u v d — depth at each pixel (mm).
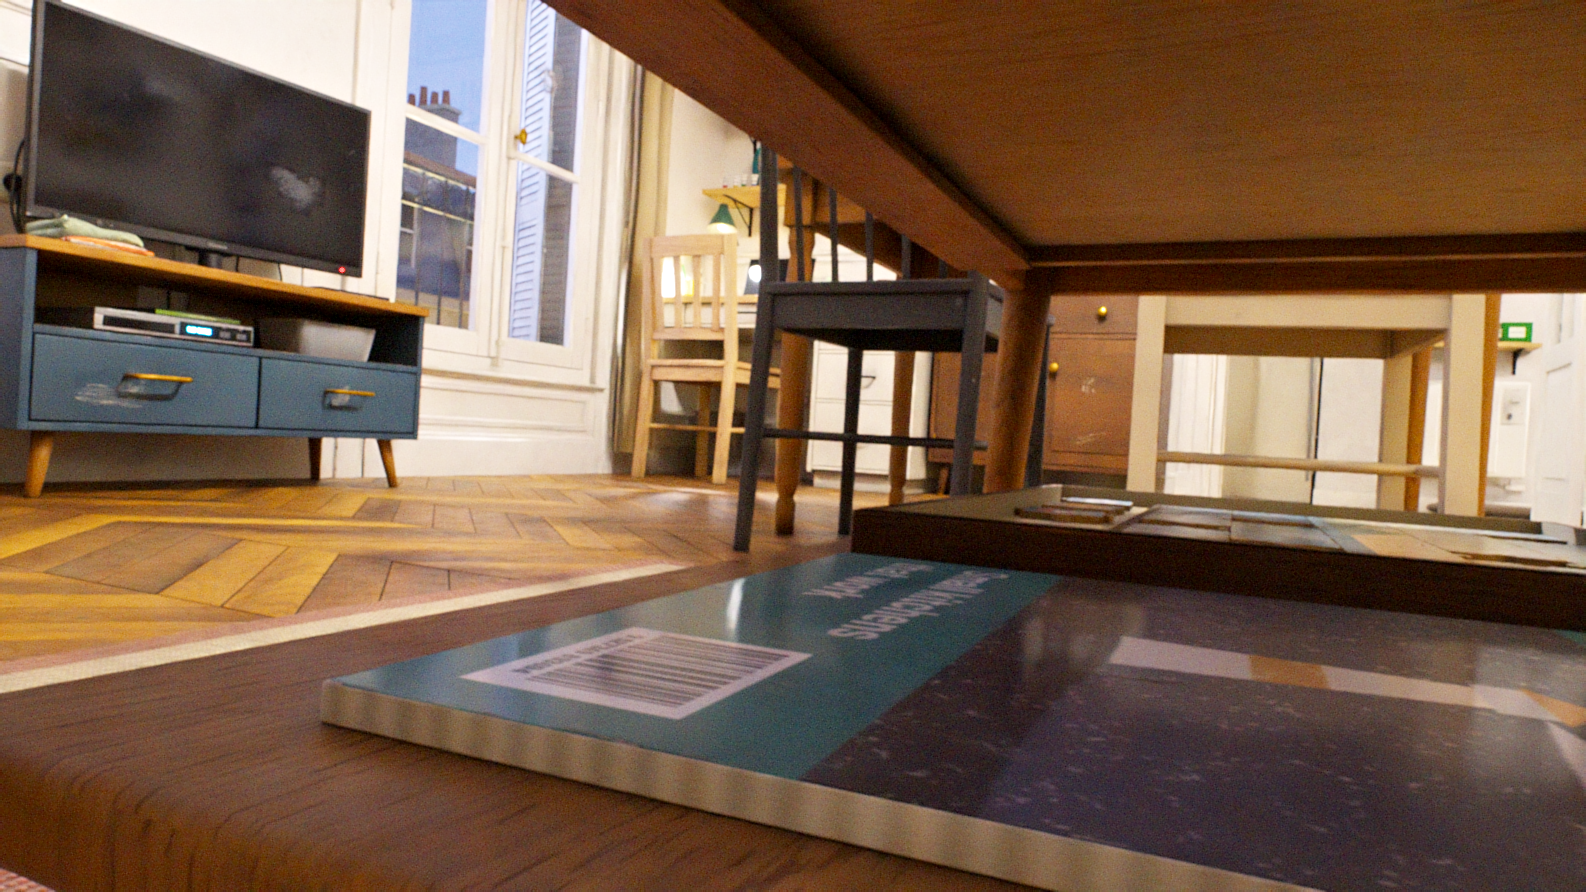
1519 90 329
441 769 123
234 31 2471
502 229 3392
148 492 2037
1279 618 245
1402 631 237
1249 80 335
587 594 254
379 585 1123
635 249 3909
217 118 2203
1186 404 3795
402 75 2989
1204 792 114
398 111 2983
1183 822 104
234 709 142
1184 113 371
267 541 1424
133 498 1901
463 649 161
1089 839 98
